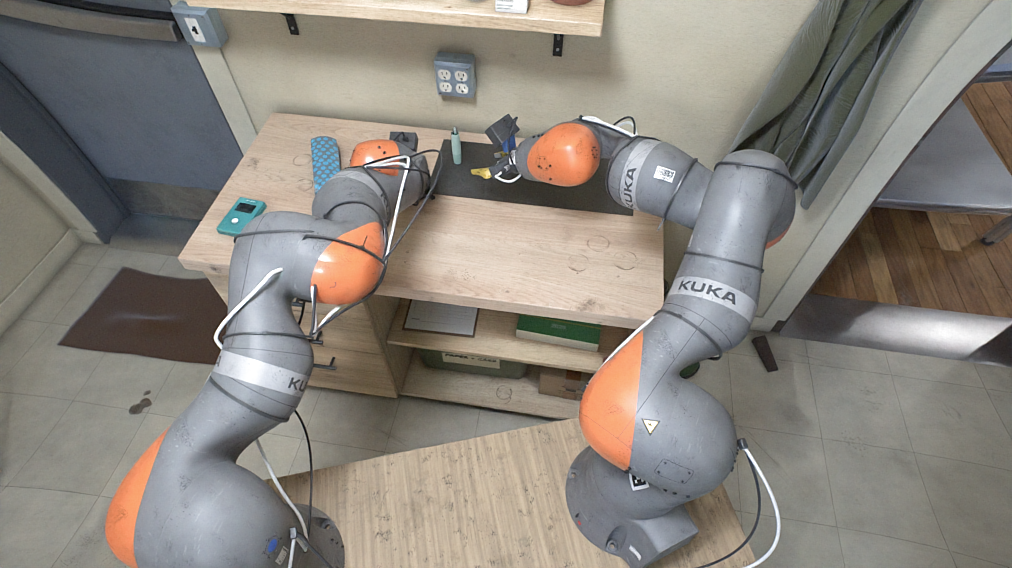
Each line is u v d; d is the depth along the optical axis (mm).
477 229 1453
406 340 1724
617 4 1332
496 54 1489
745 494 1888
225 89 1728
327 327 1652
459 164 1599
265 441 2016
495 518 1155
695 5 1303
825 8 1155
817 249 1850
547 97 1567
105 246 2574
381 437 2019
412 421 2053
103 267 2500
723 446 814
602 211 1483
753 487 1901
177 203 2530
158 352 2231
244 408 799
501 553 1116
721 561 1102
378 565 1106
